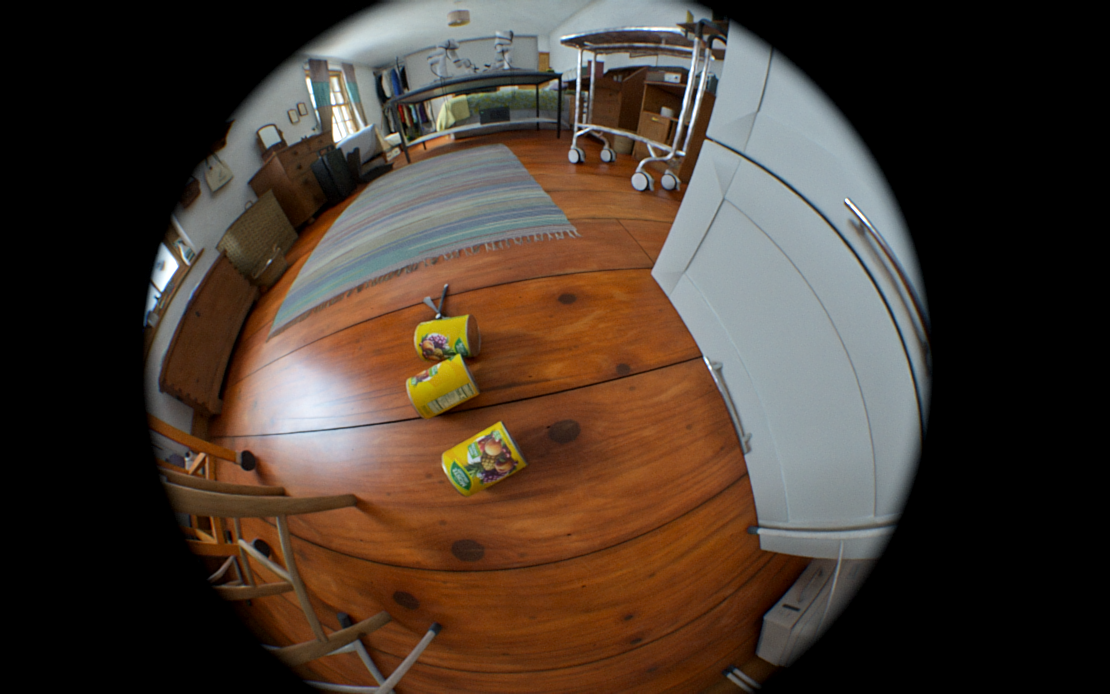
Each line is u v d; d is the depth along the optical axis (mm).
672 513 277
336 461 311
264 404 351
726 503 268
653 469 315
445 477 316
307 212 941
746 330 280
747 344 284
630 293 482
